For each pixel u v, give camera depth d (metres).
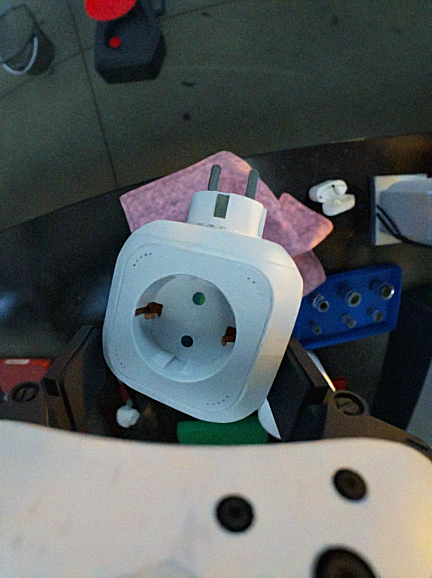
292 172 0.303
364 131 0.778
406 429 0.256
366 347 0.343
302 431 0.058
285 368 0.074
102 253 0.415
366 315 0.326
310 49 0.727
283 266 0.071
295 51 0.751
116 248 0.406
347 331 0.341
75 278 0.443
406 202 0.210
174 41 0.869
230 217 0.091
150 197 0.362
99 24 0.773
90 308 0.455
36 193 1.272
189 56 0.880
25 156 1.220
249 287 0.071
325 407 0.053
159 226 0.091
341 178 0.284
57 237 0.427
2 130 1.203
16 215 1.346
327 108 0.800
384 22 0.568
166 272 0.084
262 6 0.710
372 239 0.289
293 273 0.070
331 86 0.760
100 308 0.449
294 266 0.073
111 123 1.067
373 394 0.363
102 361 0.110
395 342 0.303
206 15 0.789
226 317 0.090
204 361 0.094
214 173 0.108
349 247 0.309
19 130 1.181
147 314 0.093
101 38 0.795
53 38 0.970
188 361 0.095
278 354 0.072
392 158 0.249
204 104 0.943
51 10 0.913
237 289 0.072
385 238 0.274
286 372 0.073
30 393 0.068
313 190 0.286
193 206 0.104
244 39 0.792
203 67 0.885
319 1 0.627
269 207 0.286
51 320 0.488
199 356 0.095
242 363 0.071
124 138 1.077
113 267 0.418
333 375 0.375
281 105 0.857
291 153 0.295
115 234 0.399
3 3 0.930
